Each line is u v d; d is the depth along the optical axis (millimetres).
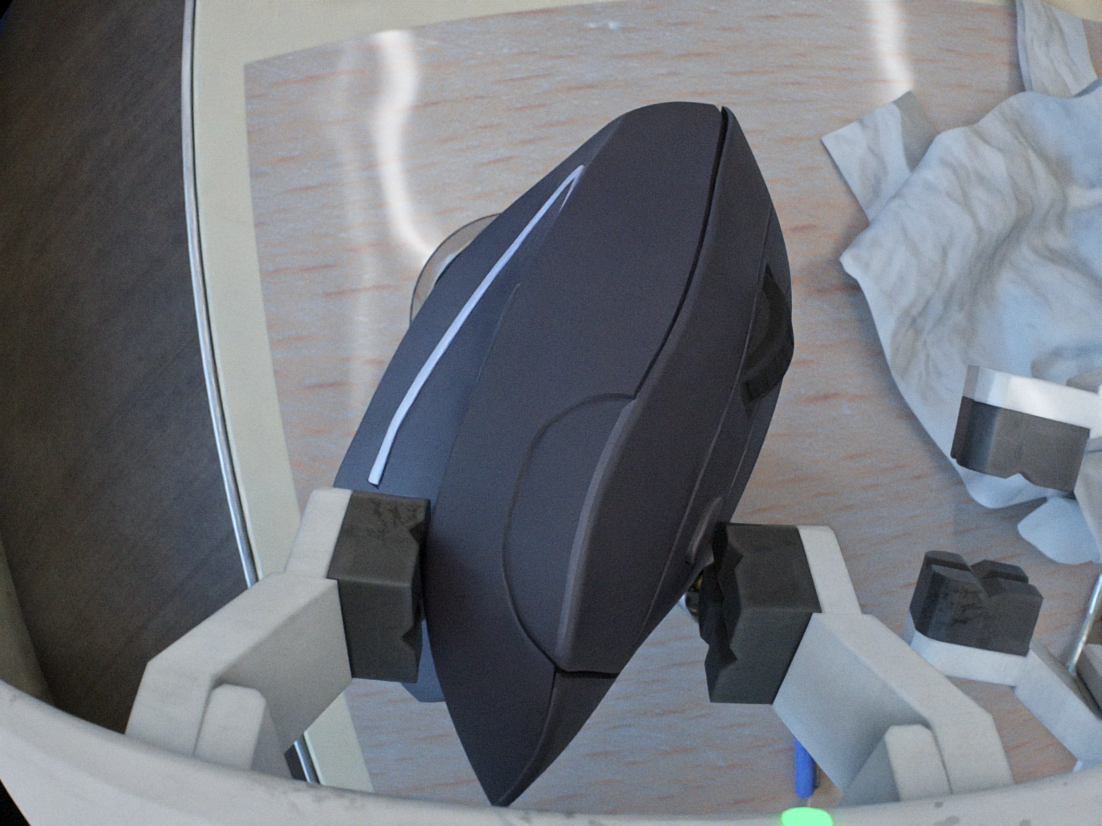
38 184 1103
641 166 103
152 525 1190
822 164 346
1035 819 58
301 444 326
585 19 327
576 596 83
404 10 316
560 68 327
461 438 93
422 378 136
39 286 1123
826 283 350
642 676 355
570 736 88
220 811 50
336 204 320
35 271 1119
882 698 82
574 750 354
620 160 104
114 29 1096
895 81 347
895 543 366
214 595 1214
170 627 1206
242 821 50
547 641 84
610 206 99
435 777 346
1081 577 384
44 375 1138
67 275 1131
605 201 100
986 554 373
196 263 315
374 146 320
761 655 94
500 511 89
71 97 1097
